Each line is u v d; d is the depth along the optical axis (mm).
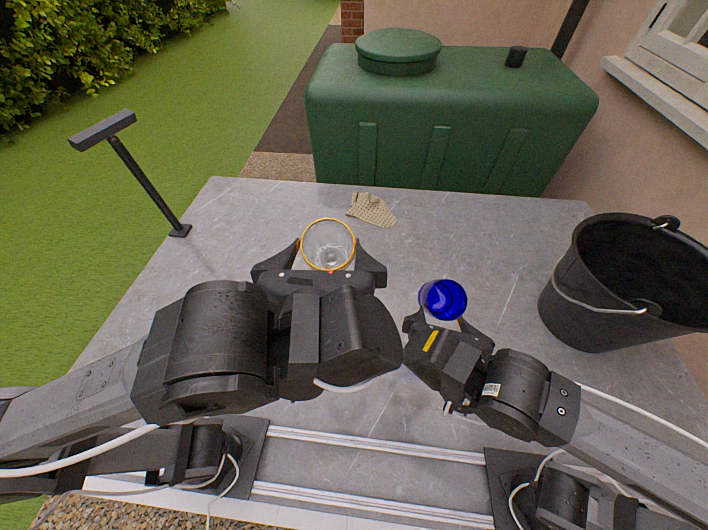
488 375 305
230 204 1099
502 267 902
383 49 1058
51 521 1112
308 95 1070
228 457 516
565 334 718
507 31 1884
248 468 560
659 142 979
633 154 1077
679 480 228
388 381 686
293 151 2809
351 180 1348
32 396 215
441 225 1022
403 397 664
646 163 1022
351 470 578
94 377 192
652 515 340
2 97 2785
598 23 1303
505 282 866
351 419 635
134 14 4243
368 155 1220
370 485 563
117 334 765
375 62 1091
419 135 1140
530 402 263
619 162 1137
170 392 142
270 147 2857
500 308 810
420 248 953
